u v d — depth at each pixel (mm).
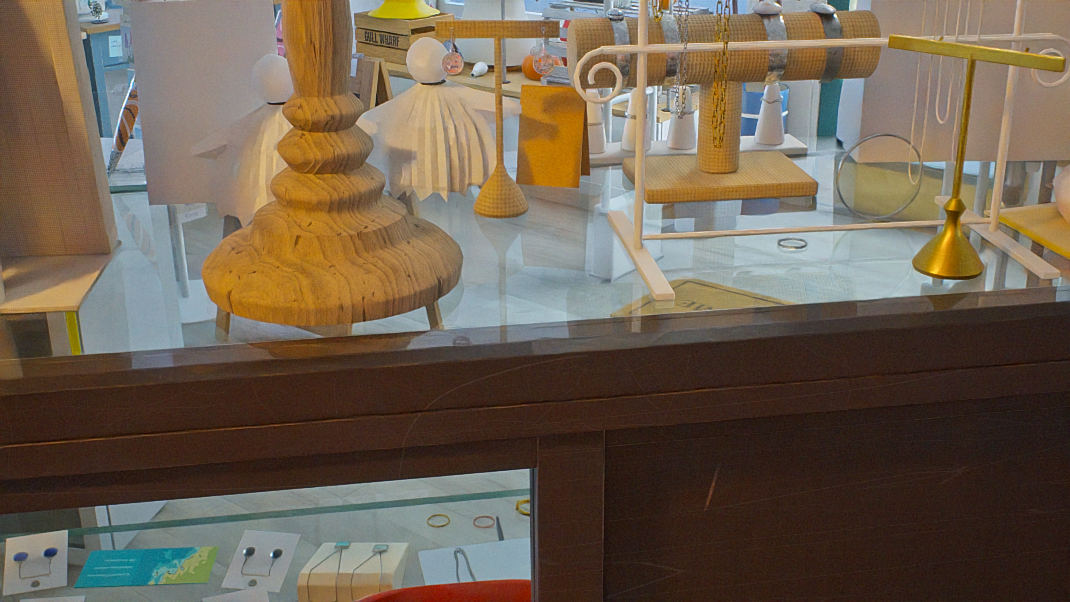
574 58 897
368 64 3445
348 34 717
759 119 1045
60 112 758
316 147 724
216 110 909
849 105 1035
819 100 5004
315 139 726
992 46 981
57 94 752
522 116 955
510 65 5456
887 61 983
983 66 987
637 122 778
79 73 751
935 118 1001
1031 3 969
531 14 5884
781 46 768
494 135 5300
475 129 914
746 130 4926
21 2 722
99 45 4657
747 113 4900
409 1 5668
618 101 4216
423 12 5677
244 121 863
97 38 4644
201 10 890
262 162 852
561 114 947
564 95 945
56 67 741
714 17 906
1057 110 1001
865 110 998
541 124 952
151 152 910
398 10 5641
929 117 1001
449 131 909
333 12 705
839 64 909
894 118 1001
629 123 1023
